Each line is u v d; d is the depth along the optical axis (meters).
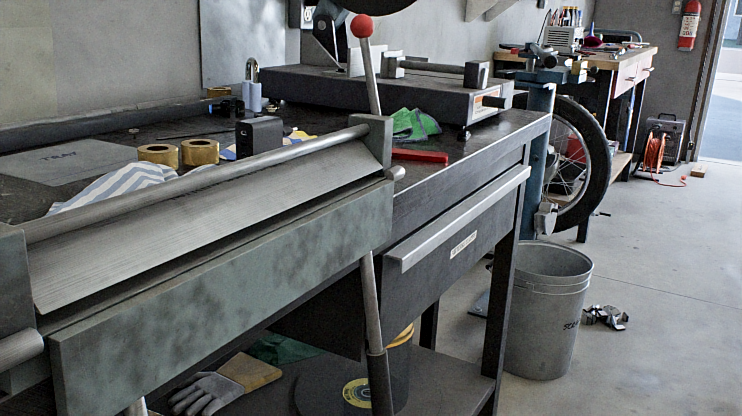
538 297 1.939
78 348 0.406
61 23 1.133
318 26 1.533
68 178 0.814
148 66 1.320
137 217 0.489
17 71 1.079
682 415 1.893
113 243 0.461
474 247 1.261
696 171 4.600
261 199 0.593
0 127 1.009
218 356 0.615
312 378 1.594
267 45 1.631
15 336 0.379
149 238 0.484
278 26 1.655
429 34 2.487
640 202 3.938
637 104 4.229
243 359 1.632
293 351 1.715
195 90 1.450
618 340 2.301
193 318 0.497
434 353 1.744
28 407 0.401
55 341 0.394
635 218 3.636
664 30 4.908
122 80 1.270
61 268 0.423
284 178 0.634
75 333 0.403
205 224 0.529
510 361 2.055
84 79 1.195
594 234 3.352
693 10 4.682
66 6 1.135
